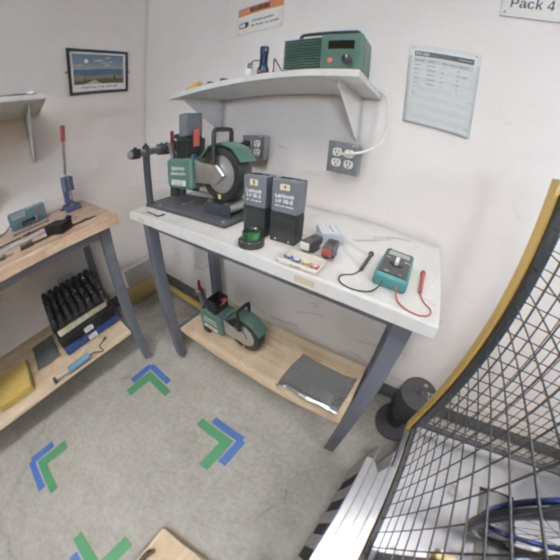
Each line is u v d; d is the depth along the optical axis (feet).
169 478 2.524
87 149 3.370
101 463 2.397
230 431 3.357
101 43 2.383
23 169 2.405
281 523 2.176
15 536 1.128
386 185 2.542
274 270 1.857
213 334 4.125
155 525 1.882
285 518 2.242
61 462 2.156
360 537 1.334
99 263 4.665
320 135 2.657
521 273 1.240
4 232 2.303
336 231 2.187
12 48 1.387
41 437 2.336
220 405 3.746
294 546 1.896
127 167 4.394
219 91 2.307
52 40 1.743
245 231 1.970
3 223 2.396
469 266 2.353
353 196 2.837
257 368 3.615
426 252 2.267
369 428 3.475
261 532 2.049
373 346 3.701
